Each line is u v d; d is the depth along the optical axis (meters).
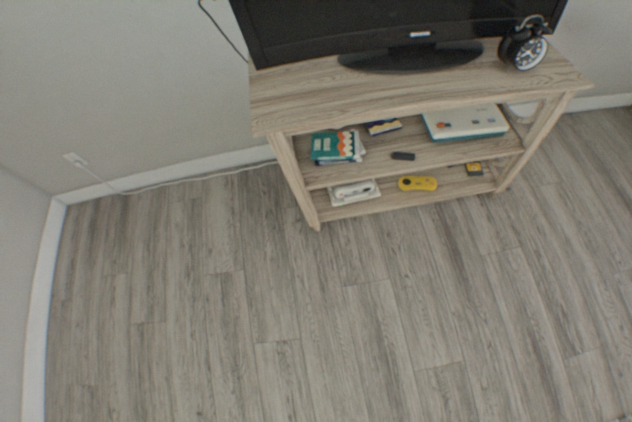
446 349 1.015
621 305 0.950
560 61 0.659
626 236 1.076
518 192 1.266
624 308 0.942
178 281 1.295
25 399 0.986
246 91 1.132
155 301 1.262
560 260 1.091
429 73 0.683
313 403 0.988
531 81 0.634
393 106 0.643
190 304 1.237
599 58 1.085
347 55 0.733
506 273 1.110
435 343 1.032
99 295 1.310
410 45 0.704
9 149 1.130
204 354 1.125
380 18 0.602
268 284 1.237
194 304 1.234
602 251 1.070
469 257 1.168
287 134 0.717
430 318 1.080
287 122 0.661
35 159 1.233
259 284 1.242
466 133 0.918
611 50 1.038
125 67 0.922
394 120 1.013
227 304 1.218
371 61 0.707
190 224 1.427
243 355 1.108
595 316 0.956
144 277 1.326
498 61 0.680
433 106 0.646
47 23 0.699
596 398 0.811
